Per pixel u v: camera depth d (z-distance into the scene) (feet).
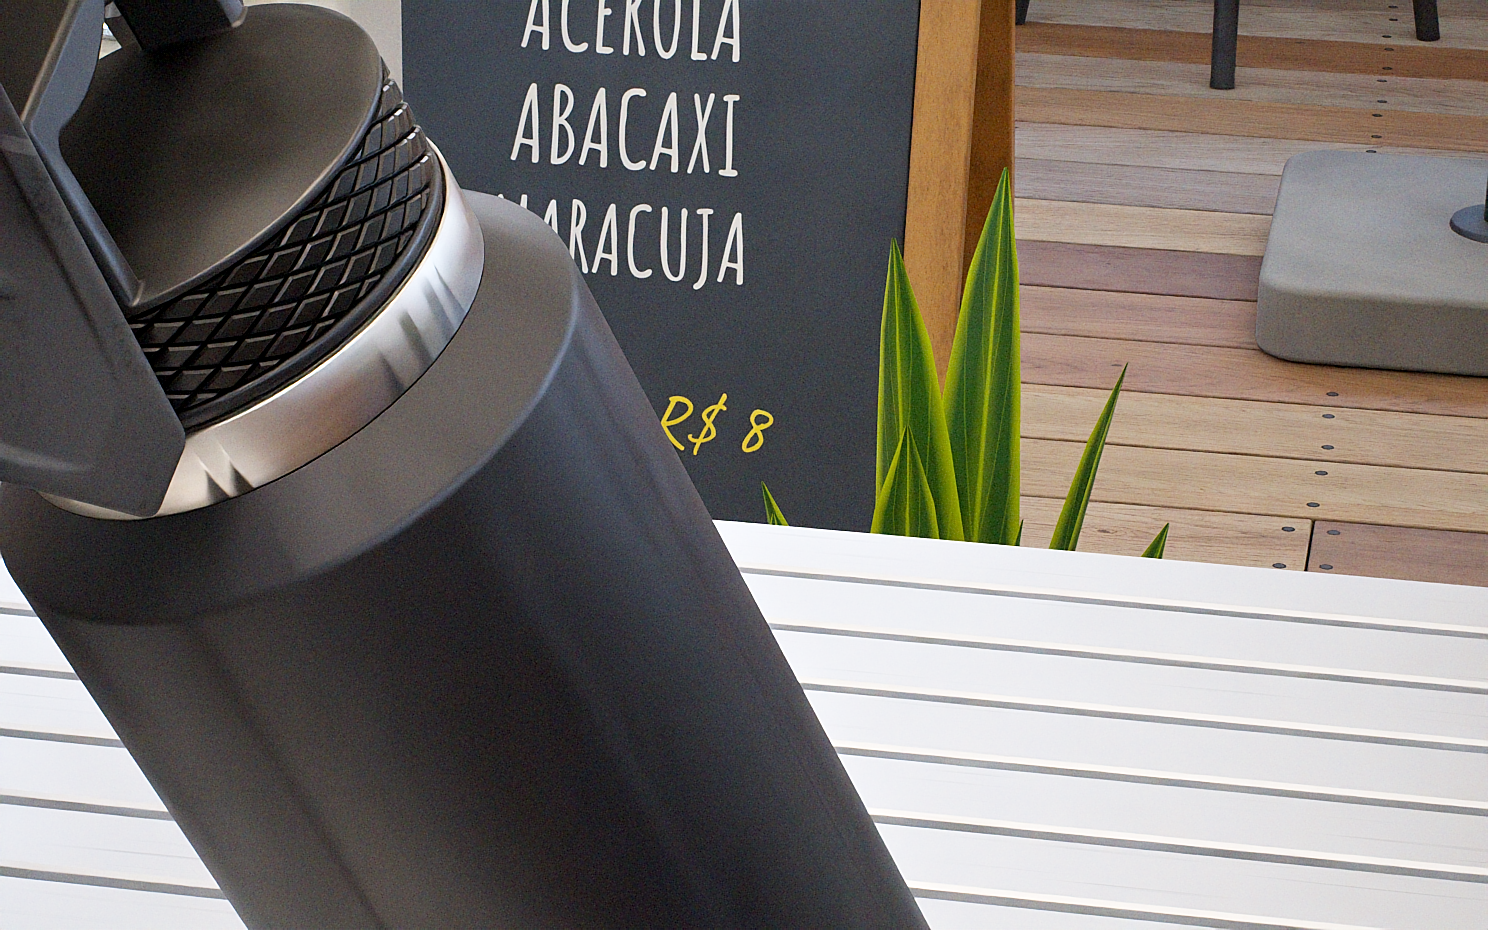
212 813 1.922
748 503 9.229
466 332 1.845
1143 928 4.159
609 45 9.194
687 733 1.940
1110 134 15.050
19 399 1.735
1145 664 4.763
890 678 4.716
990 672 4.736
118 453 1.760
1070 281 13.503
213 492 1.811
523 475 1.839
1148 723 4.614
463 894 1.916
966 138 9.058
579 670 1.884
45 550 1.872
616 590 1.893
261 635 1.821
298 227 1.768
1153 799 4.434
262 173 1.796
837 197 9.137
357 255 1.794
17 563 1.895
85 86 1.757
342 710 1.848
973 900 4.238
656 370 9.238
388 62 6.241
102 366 1.744
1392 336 12.700
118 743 4.548
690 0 9.155
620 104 9.201
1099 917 4.180
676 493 1.951
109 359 1.743
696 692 1.944
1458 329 12.654
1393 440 12.197
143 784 4.430
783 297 9.176
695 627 1.944
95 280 1.726
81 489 1.758
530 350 1.853
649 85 9.186
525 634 1.860
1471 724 4.625
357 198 1.791
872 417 9.166
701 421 9.231
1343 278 12.795
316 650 1.827
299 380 1.791
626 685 1.906
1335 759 4.534
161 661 1.845
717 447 9.230
